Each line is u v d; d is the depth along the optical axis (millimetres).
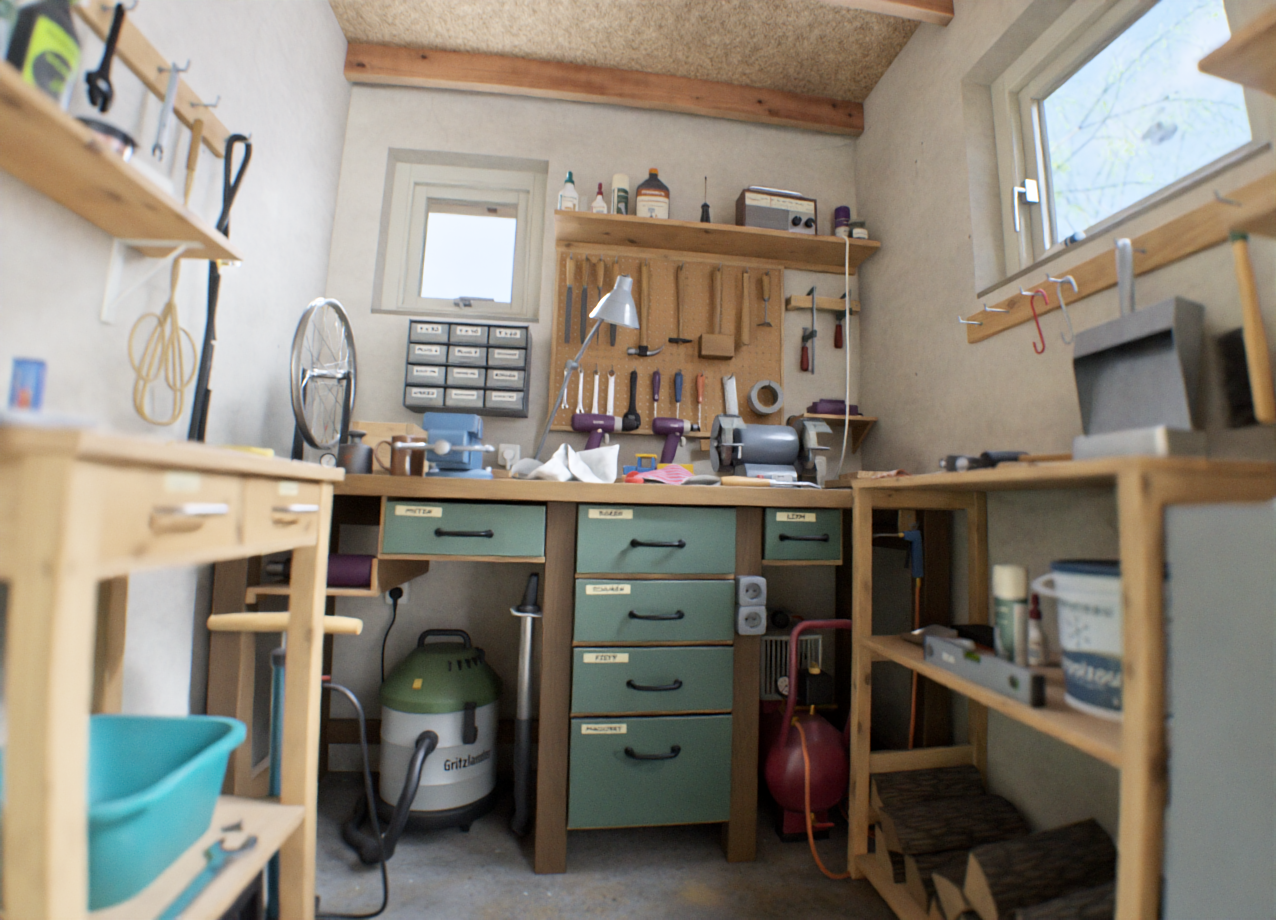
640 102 2082
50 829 452
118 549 550
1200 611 603
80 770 491
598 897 1246
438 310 2074
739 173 2198
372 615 1853
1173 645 632
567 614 1390
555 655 1376
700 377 2035
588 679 1359
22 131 667
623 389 2023
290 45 1553
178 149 1143
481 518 1360
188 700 1258
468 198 2163
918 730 1517
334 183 1936
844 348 2188
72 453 485
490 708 1540
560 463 1453
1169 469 690
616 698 1364
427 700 1433
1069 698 872
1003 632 1018
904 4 1601
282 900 958
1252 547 553
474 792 1474
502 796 1690
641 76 2080
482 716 1509
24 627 465
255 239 1475
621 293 1686
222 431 1379
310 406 1864
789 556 1460
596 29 1890
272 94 1489
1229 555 576
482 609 1906
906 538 1496
